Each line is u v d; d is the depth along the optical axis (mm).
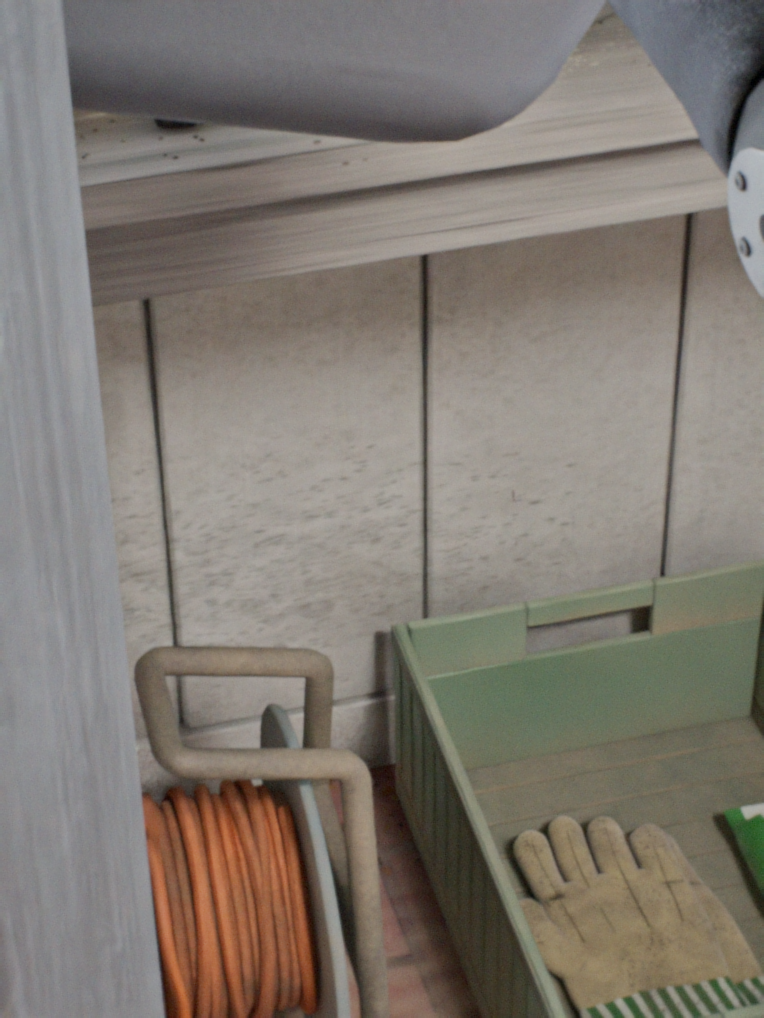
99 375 1552
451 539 1717
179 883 1430
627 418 1694
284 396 1602
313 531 1678
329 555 1695
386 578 1722
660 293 1636
